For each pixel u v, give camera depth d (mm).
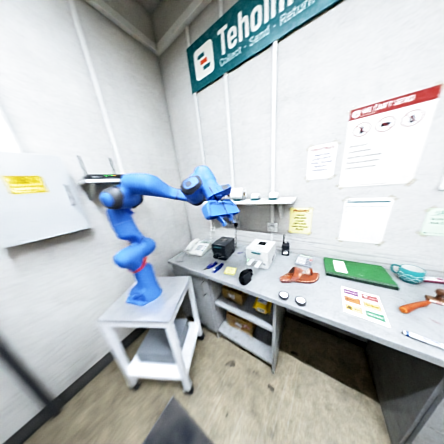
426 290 691
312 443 728
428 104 623
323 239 1017
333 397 870
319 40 739
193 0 966
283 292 750
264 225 1237
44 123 789
